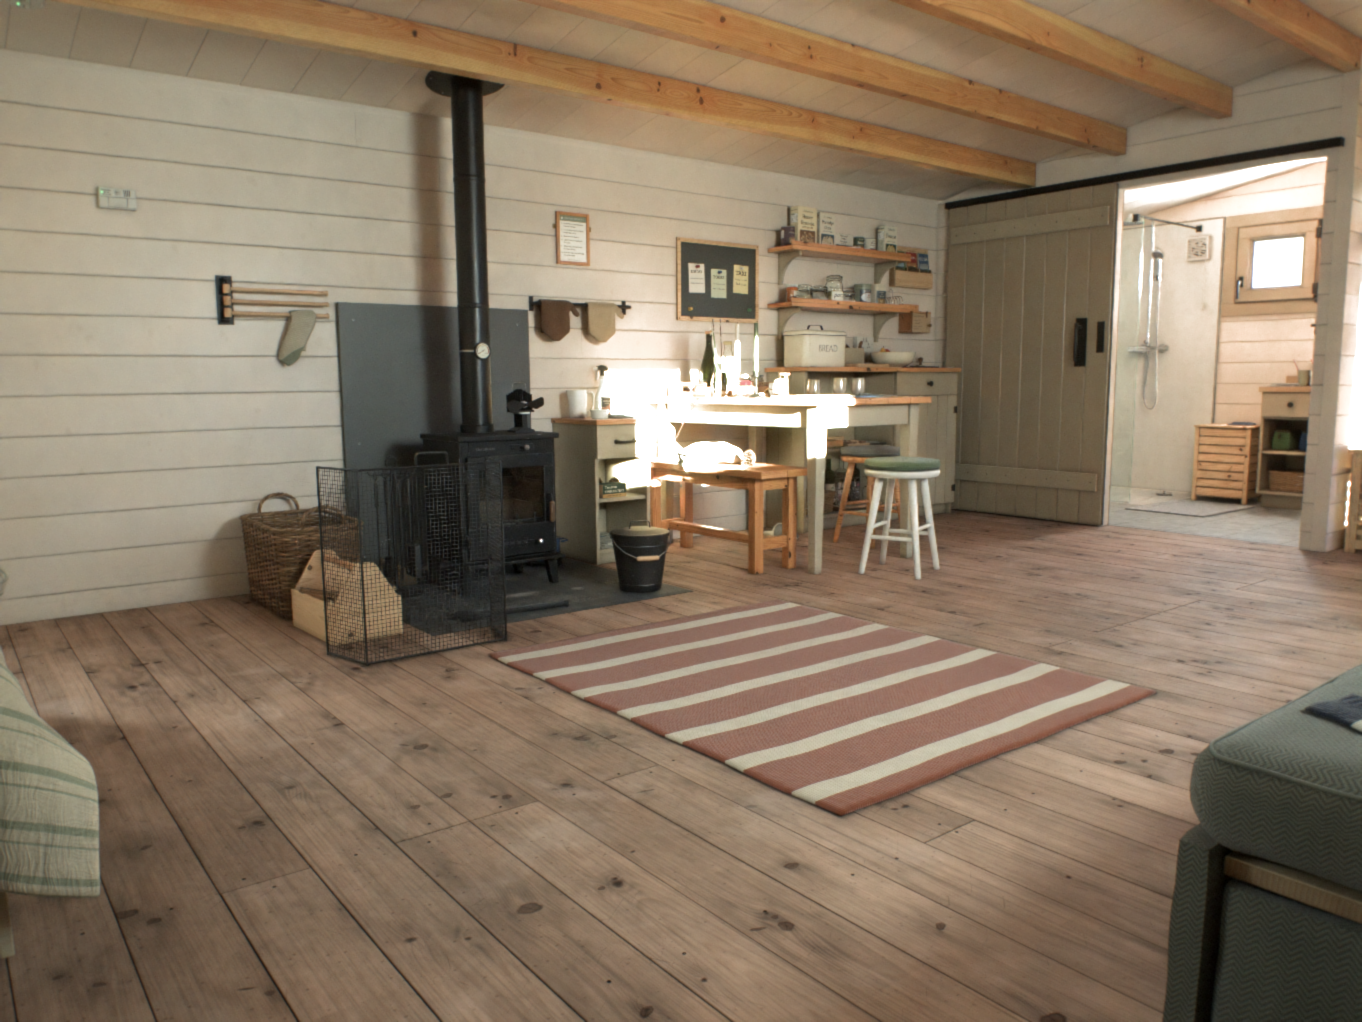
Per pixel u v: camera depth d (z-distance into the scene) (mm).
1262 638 3150
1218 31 4165
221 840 1800
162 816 1901
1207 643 3098
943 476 6084
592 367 4825
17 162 3315
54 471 3483
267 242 3844
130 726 2405
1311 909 1025
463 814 1910
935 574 4242
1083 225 5451
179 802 1965
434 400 4311
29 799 1286
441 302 4313
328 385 4051
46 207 3382
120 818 1890
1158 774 2073
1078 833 1807
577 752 2231
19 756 1296
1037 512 5866
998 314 5952
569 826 1856
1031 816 1881
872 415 4391
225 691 2683
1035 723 2367
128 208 3509
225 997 1332
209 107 3664
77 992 1339
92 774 1381
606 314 4736
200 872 1680
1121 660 2922
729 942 1465
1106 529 5476
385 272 4146
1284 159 4678
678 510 5248
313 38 3203
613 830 1840
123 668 2903
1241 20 4078
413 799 1980
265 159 3806
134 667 2913
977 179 5922
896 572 4297
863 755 2185
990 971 1385
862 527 5617
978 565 4441
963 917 1527
